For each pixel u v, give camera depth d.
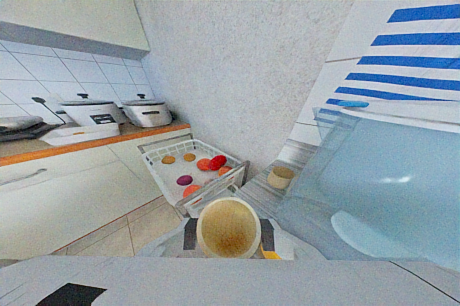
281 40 0.233
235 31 0.286
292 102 0.274
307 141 0.285
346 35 0.172
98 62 0.719
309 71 0.226
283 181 0.236
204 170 0.543
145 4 0.481
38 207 0.485
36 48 0.573
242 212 0.098
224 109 0.455
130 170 0.669
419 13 0.109
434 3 0.103
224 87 0.400
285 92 0.274
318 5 0.181
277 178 0.242
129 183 0.705
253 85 0.322
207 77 0.434
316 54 0.208
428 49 0.114
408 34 0.118
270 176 0.256
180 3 0.358
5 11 0.370
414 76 0.125
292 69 0.243
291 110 0.284
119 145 0.567
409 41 0.119
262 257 0.146
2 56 0.531
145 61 0.778
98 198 0.629
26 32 0.443
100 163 0.552
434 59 0.114
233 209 0.101
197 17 0.341
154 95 1.008
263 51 0.264
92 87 0.754
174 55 0.513
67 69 0.660
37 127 0.528
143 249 0.060
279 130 0.333
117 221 0.846
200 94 0.519
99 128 0.595
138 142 0.619
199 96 0.533
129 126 0.685
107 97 0.823
